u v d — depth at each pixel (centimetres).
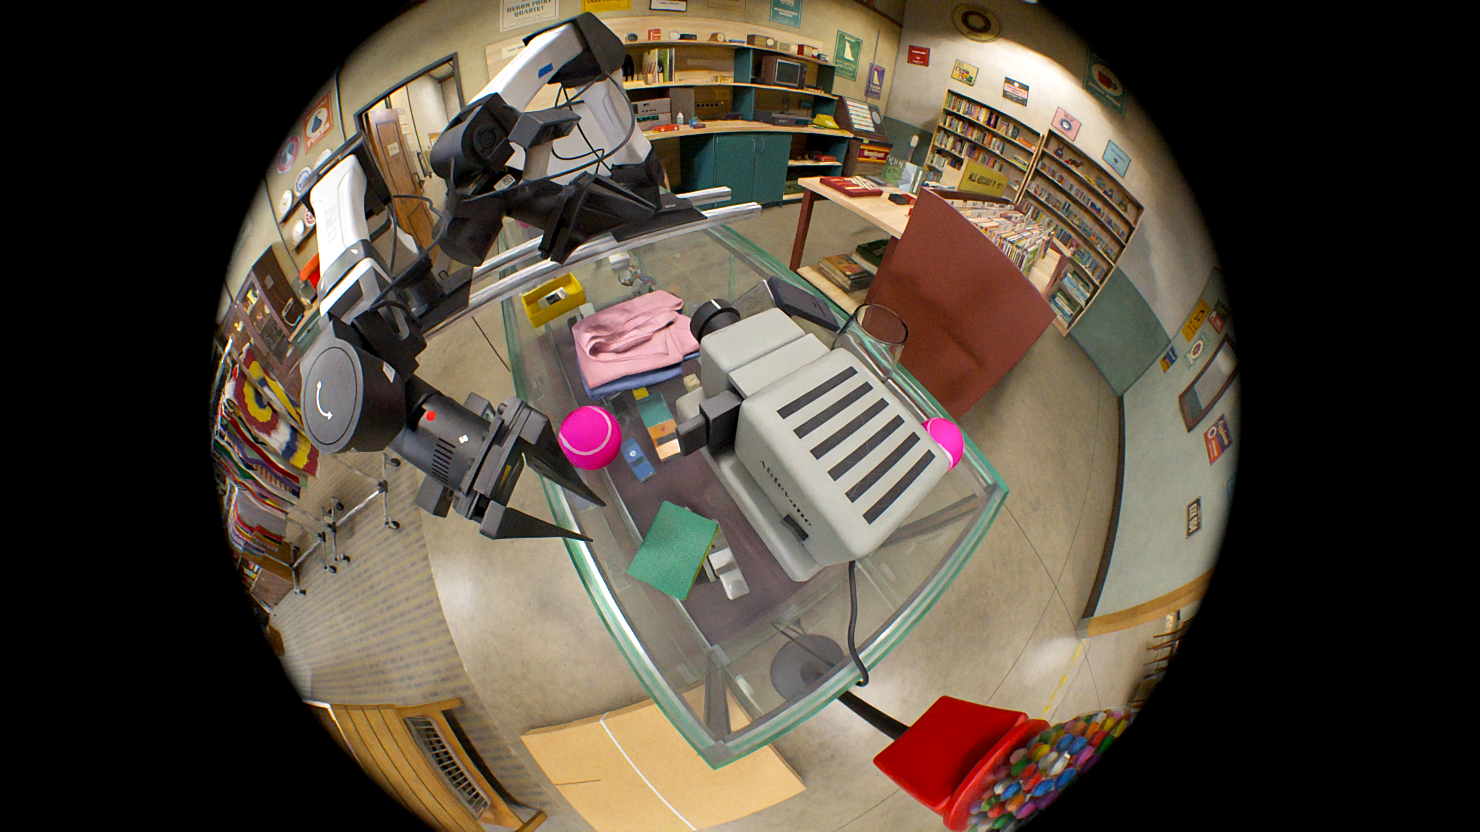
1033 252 73.2
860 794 48.9
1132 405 140.4
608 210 28.3
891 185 140.9
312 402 5.8
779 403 21.7
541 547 109.5
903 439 20.5
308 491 87.2
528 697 72.1
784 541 25.0
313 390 5.8
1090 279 171.7
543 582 101.6
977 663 79.6
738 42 143.3
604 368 36.1
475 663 74.7
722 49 156.9
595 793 44.3
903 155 313.3
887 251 124.4
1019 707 55.7
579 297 45.4
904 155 312.1
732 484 28.0
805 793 53.5
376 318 10.7
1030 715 48.6
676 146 229.6
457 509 12.6
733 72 182.6
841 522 17.5
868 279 175.3
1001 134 163.7
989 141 184.5
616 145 39.9
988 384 105.6
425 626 76.7
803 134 276.6
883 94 256.0
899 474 19.0
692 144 215.5
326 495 93.1
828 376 23.2
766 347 26.0
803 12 132.0
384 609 72.4
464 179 19.6
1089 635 58.2
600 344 37.4
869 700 78.8
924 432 20.9
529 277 48.4
